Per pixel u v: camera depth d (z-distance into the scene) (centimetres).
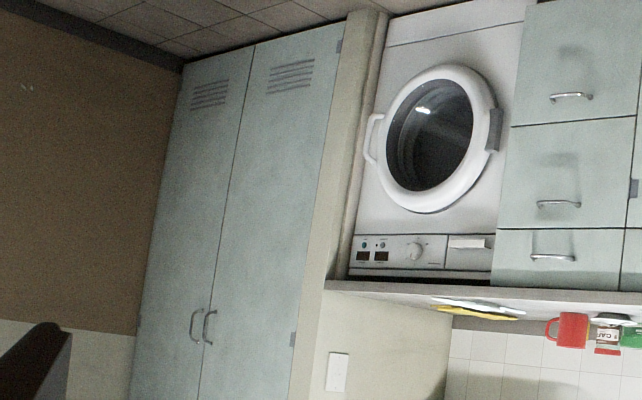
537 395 267.9
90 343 285.0
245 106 281.5
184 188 295.8
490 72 228.9
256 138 274.4
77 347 280.7
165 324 289.4
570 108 205.3
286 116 266.8
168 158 306.2
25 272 263.5
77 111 276.5
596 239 195.3
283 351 249.2
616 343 241.6
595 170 198.4
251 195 270.7
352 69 251.6
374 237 243.4
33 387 5.6
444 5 246.7
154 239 302.7
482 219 222.2
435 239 229.8
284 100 269.0
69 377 278.2
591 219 196.9
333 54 258.4
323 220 247.6
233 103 286.2
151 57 299.6
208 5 258.4
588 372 258.9
